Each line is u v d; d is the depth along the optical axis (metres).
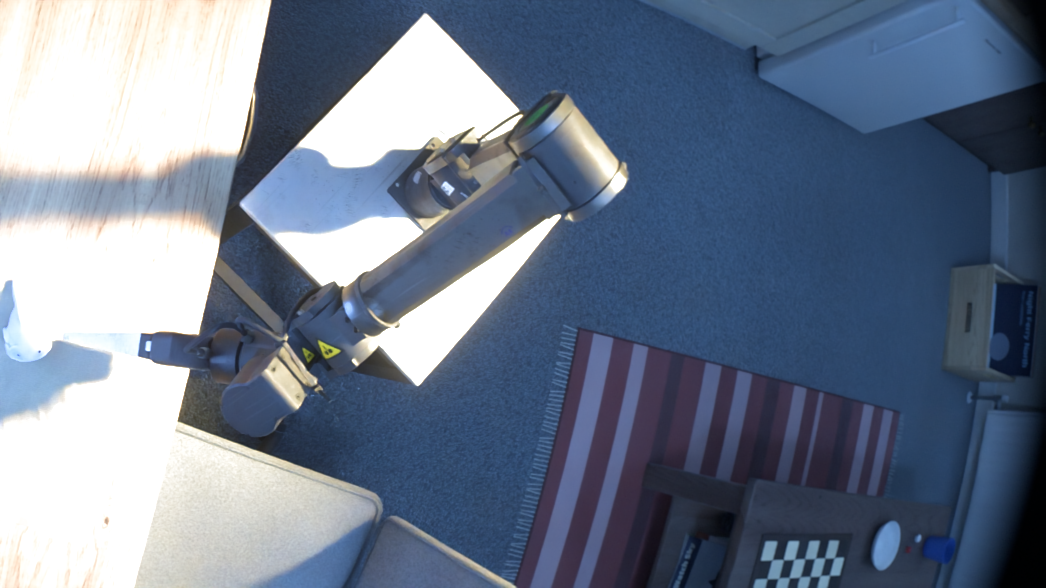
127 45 1.048
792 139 1.785
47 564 0.994
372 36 1.799
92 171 1.034
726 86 1.796
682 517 1.566
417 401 1.731
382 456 1.722
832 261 1.756
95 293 1.021
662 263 1.756
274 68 1.792
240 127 1.039
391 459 1.721
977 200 1.775
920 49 1.226
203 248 1.027
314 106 1.785
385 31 1.800
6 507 0.999
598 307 1.748
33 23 1.050
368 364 1.117
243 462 1.274
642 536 1.693
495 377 1.735
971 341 1.598
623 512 1.699
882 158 1.783
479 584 0.916
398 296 0.701
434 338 0.980
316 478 1.276
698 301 1.748
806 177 1.777
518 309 1.748
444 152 0.827
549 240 1.761
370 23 1.802
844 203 1.771
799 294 1.749
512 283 1.753
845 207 1.770
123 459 1.005
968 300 1.643
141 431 1.008
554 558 1.692
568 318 1.746
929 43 1.185
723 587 1.261
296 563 1.247
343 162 0.998
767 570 1.248
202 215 1.030
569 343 1.738
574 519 1.700
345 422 1.728
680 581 1.542
